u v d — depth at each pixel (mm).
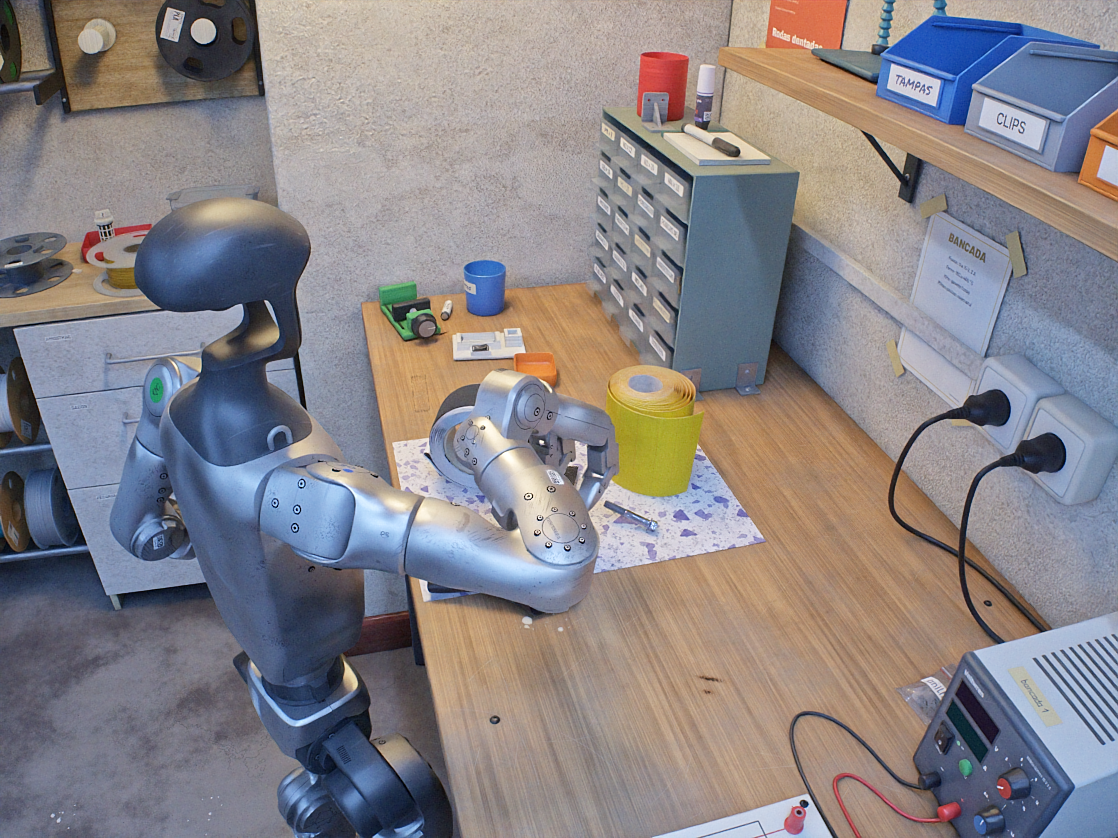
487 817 664
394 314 1357
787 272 1330
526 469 707
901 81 684
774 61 843
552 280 1561
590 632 841
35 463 2123
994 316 893
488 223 1466
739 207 1093
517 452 727
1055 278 805
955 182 929
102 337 1609
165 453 764
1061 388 810
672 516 997
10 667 1815
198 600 2044
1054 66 612
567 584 647
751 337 1214
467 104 1344
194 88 1744
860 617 865
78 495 1778
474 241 1477
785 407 1214
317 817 1198
